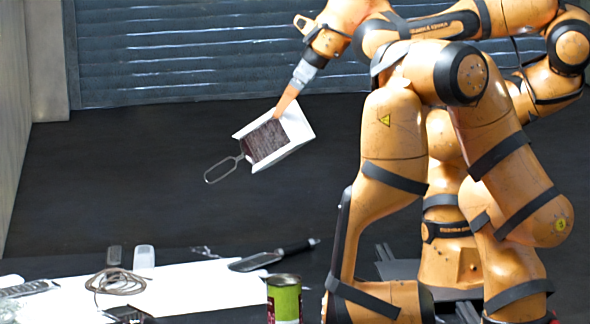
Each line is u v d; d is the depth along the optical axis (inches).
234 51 363.13
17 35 321.27
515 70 370.84
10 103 293.48
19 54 323.86
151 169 308.00
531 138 319.86
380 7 135.20
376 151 103.92
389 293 105.98
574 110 342.33
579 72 132.02
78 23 358.08
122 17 358.72
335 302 105.74
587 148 310.34
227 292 143.96
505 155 108.98
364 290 106.29
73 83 360.13
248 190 290.67
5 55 288.47
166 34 360.69
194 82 363.88
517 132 109.75
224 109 356.61
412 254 152.55
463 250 137.97
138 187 295.62
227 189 291.89
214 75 363.90
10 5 307.04
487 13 132.06
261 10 361.61
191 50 362.03
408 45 106.49
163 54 361.59
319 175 298.82
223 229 267.71
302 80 135.98
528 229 109.34
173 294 143.98
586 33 129.88
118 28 359.15
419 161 104.18
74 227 272.11
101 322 137.49
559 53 130.49
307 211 276.10
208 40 361.96
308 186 291.69
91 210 281.90
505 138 109.19
